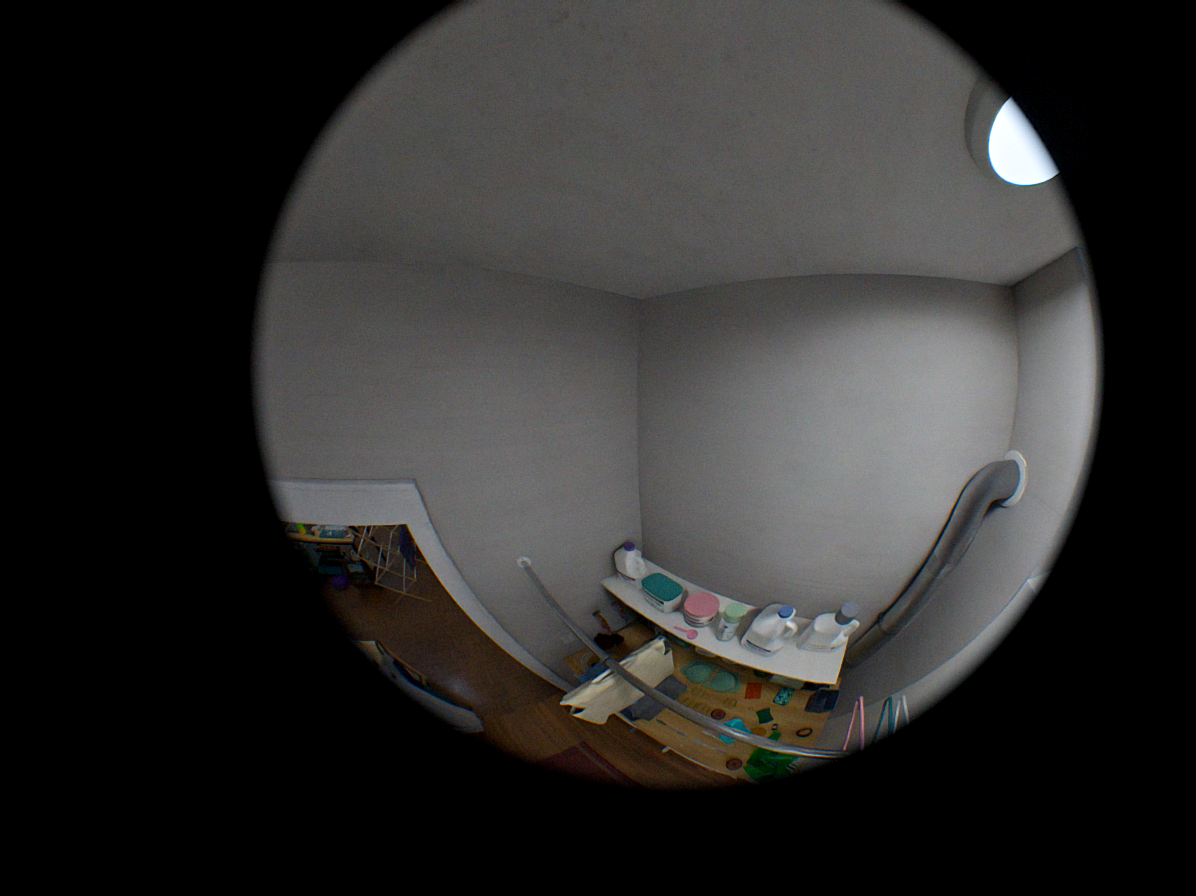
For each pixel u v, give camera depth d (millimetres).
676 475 772
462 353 403
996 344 151
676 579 738
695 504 721
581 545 642
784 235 355
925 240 193
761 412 604
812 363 523
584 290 693
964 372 236
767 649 260
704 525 695
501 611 290
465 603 203
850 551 380
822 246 360
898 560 261
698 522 711
